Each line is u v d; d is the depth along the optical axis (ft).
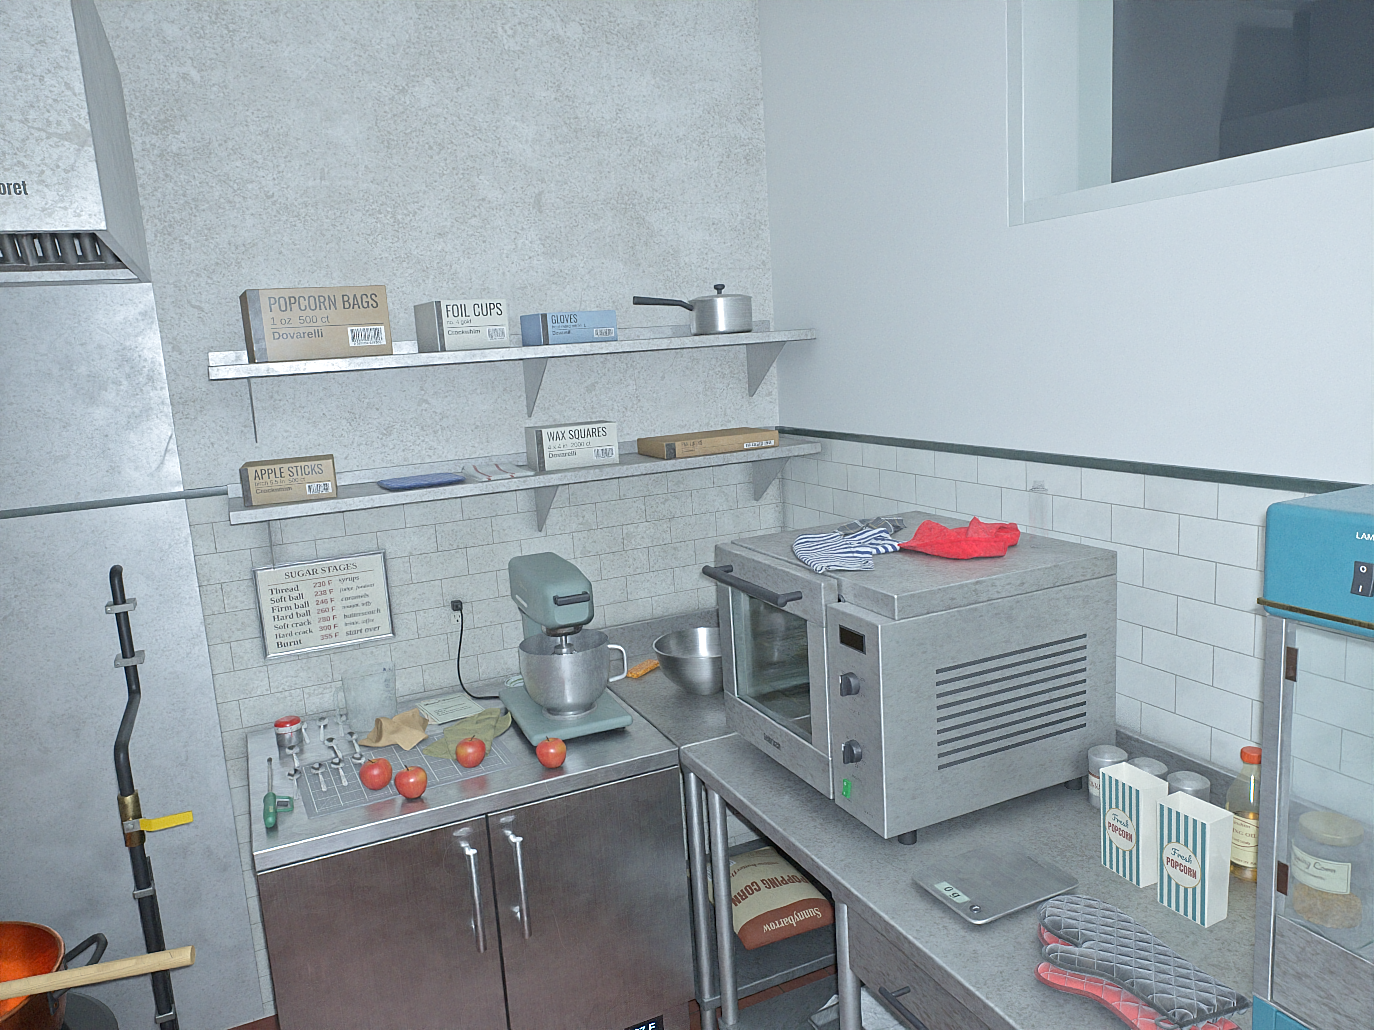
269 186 7.772
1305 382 5.047
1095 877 5.296
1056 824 5.875
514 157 8.543
